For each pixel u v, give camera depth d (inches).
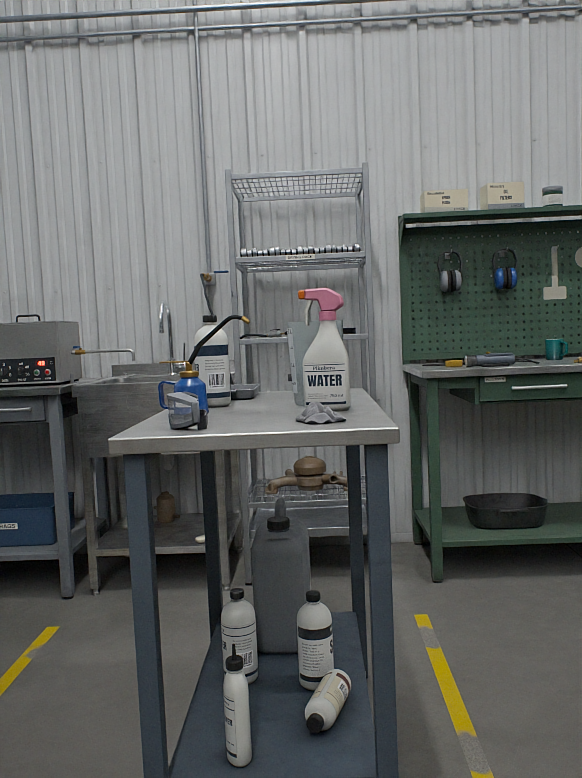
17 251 136.19
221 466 114.34
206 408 61.92
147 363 135.61
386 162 133.13
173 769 54.48
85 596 116.51
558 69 130.90
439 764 67.52
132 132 133.79
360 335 114.47
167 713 78.89
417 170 132.33
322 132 132.69
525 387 110.78
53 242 135.88
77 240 135.47
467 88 130.92
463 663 87.55
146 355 137.27
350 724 59.63
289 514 132.58
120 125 133.74
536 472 137.02
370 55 131.57
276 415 58.41
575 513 128.04
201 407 61.33
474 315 133.14
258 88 132.56
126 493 49.91
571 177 132.54
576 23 129.89
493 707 77.17
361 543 82.72
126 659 92.74
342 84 131.88
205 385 62.11
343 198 133.61
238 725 53.92
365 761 54.42
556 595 108.09
